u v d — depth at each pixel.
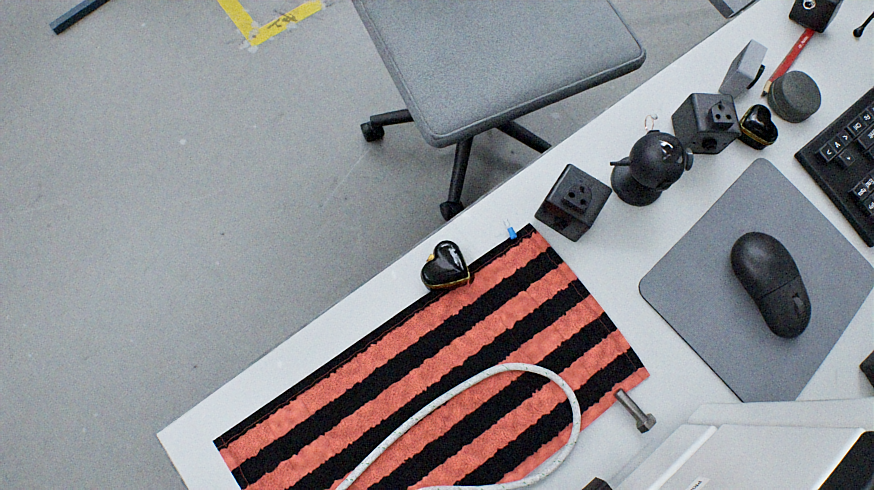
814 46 0.606
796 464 0.266
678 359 0.474
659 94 0.566
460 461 0.433
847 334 0.489
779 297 0.458
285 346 0.459
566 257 0.500
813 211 0.527
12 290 1.175
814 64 0.597
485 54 0.908
